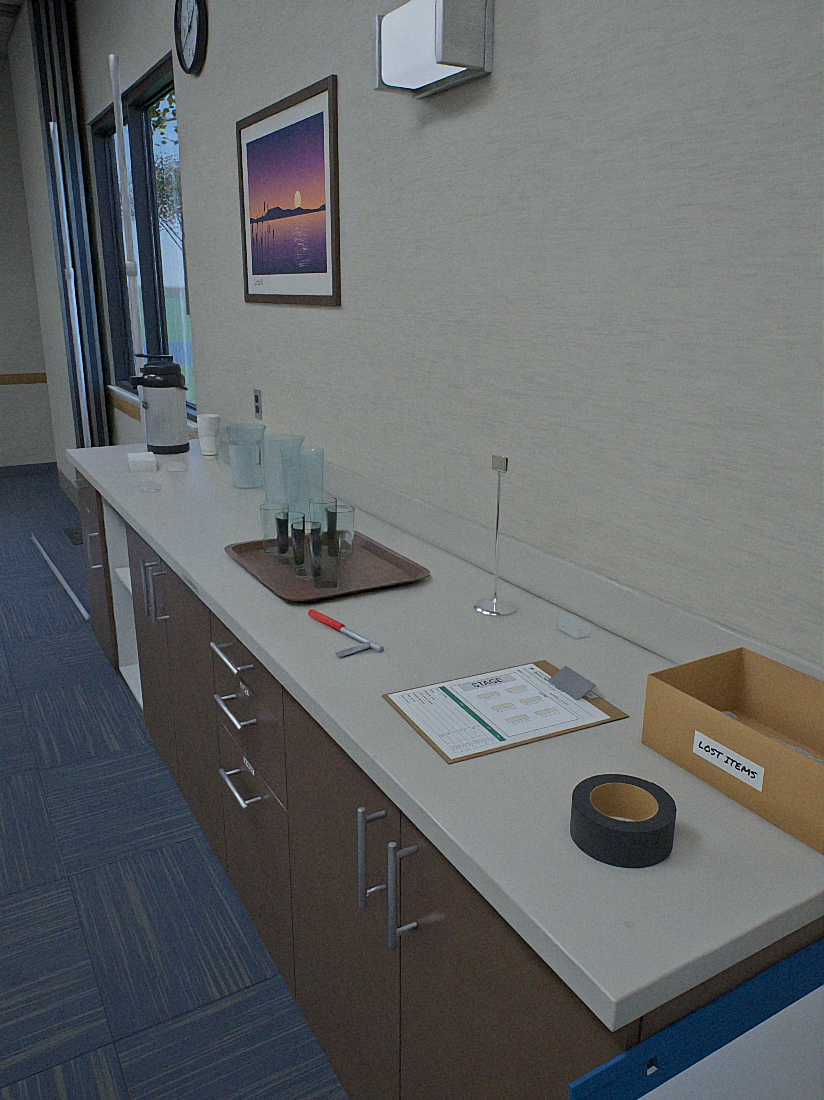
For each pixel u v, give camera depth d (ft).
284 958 5.926
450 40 5.477
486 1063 3.523
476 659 4.941
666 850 3.202
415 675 4.732
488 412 6.283
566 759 3.893
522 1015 3.215
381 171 7.142
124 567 10.512
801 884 3.081
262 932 6.342
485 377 6.253
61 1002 6.231
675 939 2.816
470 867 3.236
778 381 4.125
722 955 2.812
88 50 15.908
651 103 4.559
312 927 5.282
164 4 11.571
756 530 4.359
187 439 11.179
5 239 21.883
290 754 5.179
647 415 4.904
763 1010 2.984
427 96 6.392
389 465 7.765
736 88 4.098
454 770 3.799
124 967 6.555
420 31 5.654
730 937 2.826
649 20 4.493
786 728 4.076
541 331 5.623
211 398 12.252
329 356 8.558
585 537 5.531
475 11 5.512
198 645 6.808
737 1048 2.927
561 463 5.636
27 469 23.550
